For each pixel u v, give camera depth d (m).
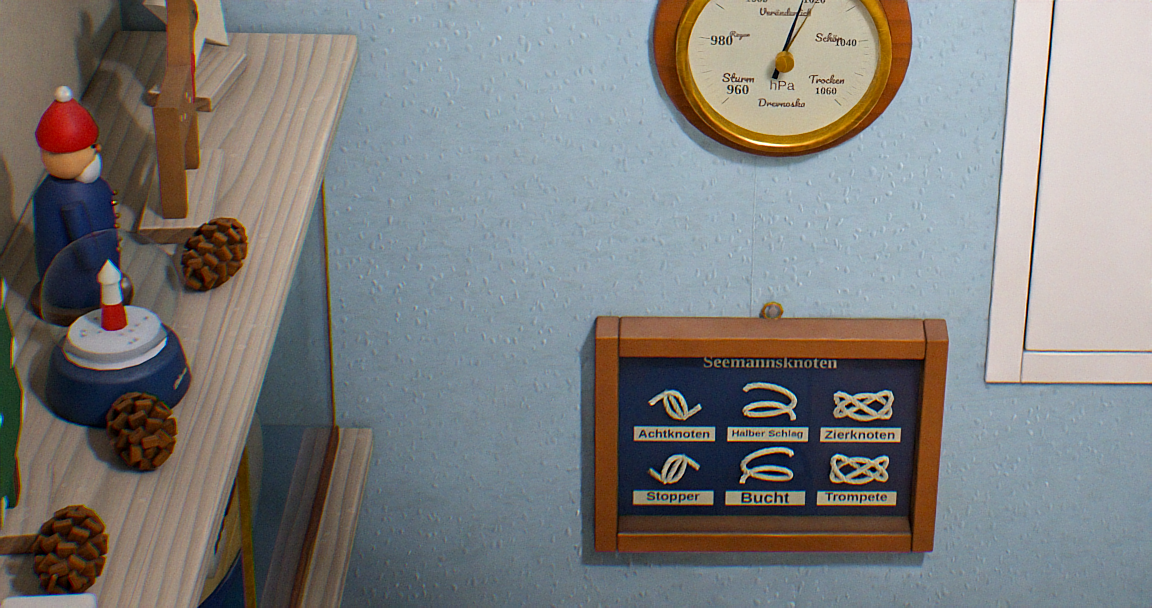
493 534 1.941
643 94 1.791
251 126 1.598
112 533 1.202
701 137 1.809
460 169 1.807
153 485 1.239
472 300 1.853
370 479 1.912
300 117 1.613
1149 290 1.878
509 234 1.831
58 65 1.564
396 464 1.908
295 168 1.549
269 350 1.379
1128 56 1.795
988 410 1.924
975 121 1.818
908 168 1.831
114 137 1.575
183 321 1.380
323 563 1.714
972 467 1.945
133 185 1.519
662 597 1.977
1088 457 1.948
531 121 1.794
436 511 1.929
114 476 1.245
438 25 1.758
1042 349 1.894
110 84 1.643
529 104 1.788
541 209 1.825
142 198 1.505
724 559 1.965
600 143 1.805
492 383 1.884
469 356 1.873
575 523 1.942
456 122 1.791
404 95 1.779
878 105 1.789
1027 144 1.821
